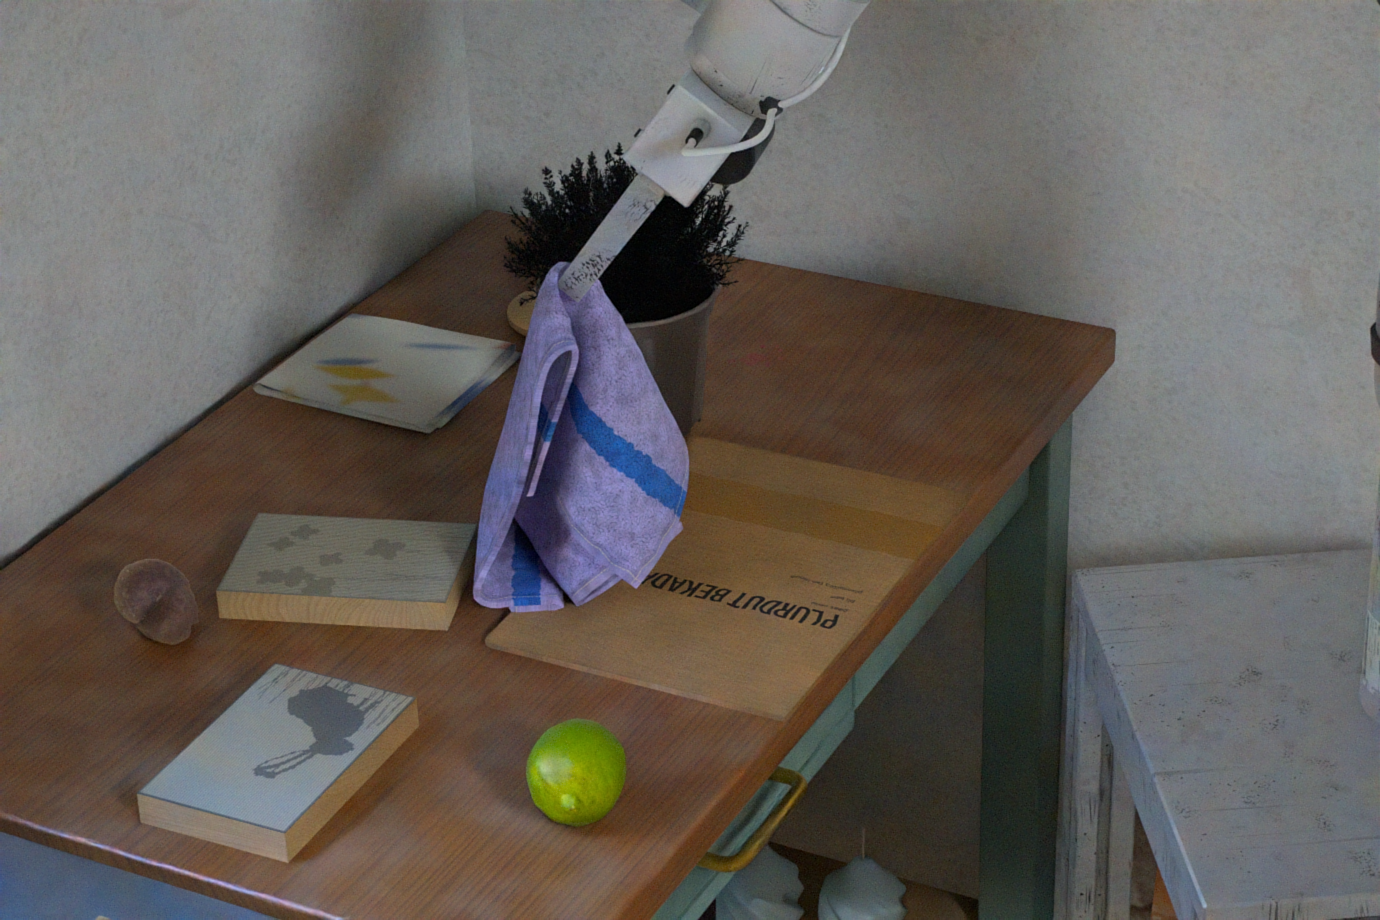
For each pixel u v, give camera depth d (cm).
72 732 183.4
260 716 180.5
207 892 170.6
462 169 249.5
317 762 176.1
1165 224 223.6
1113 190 224.3
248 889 169.2
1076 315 230.6
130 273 211.0
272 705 181.5
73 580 199.1
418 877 169.7
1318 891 163.8
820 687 186.6
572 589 192.3
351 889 168.9
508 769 178.7
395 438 215.0
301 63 224.9
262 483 209.9
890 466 209.4
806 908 254.1
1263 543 232.0
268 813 171.8
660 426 189.1
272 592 193.0
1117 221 225.3
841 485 206.4
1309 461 226.9
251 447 214.5
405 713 180.9
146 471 211.9
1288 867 165.8
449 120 246.0
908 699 255.0
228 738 178.6
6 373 200.8
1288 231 219.2
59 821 175.4
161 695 186.7
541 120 245.7
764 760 180.7
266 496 208.2
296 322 231.5
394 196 240.7
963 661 250.5
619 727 182.2
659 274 204.3
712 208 213.7
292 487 209.2
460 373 222.2
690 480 207.6
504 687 186.4
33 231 200.3
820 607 192.7
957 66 225.7
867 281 238.0
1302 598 190.0
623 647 189.2
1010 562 232.6
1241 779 173.1
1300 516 229.4
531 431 184.2
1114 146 222.6
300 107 226.0
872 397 218.4
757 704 183.2
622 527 188.6
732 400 218.6
